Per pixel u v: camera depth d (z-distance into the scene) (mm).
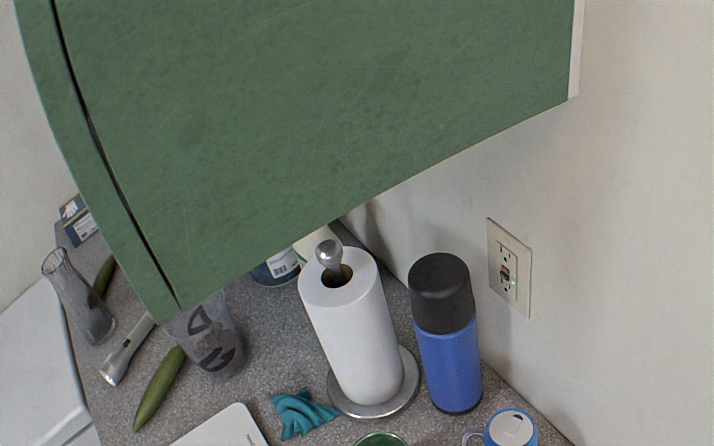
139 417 748
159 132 209
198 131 226
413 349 883
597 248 510
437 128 339
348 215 1016
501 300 716
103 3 149
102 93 175
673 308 473
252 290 953
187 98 211
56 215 1088
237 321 907
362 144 305
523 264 615
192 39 195
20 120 854
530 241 589
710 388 491
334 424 794
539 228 563
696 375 497
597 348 603
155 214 232
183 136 221
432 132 338
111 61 170
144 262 242
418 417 807
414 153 338
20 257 1038
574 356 651
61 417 812
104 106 179
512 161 535
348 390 780
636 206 441
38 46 135
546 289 618
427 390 836
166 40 185
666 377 535
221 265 281
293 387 830
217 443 740
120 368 800
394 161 331
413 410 814
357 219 987
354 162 309
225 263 282
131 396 796
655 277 470
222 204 260
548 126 467
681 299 459
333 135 287
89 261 999
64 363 893
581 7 356
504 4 310
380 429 792
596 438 726
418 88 308
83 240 1039
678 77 340
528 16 329
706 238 402
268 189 277
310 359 864
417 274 627
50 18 132
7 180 901
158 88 196
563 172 487
